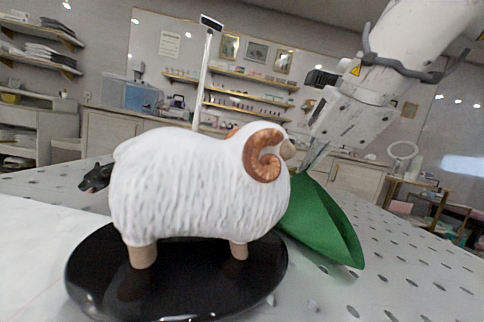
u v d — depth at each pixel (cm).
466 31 14.2
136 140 13.7
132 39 171.2
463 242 163.0
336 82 26.3
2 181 26.8
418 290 21.3
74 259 13.8
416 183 157.6
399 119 200.6
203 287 13.6
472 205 224.5
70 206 24.0
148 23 169.4
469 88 197.4
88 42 171.8
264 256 18.7
